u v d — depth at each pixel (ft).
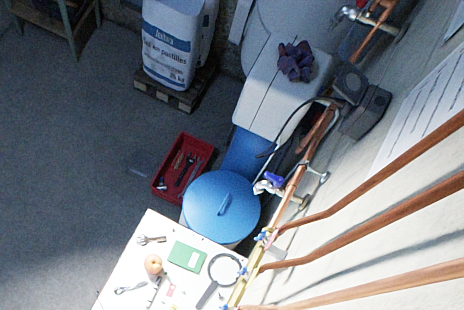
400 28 2.570
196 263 3.668
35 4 6.358
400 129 1.653
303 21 3.842
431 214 1.086
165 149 6.739
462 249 0.884
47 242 6.475
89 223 6.526
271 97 2.953
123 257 3.721
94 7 6.708
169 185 6.616
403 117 1.695
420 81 1.772
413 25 2.464
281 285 2.284
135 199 6.591
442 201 1.072
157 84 6.507
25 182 6.652
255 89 2.959
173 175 6.645
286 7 3.841
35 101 6.903
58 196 6.607
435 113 1.387
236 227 3.956
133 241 3.747
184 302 3.647
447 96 1.363
